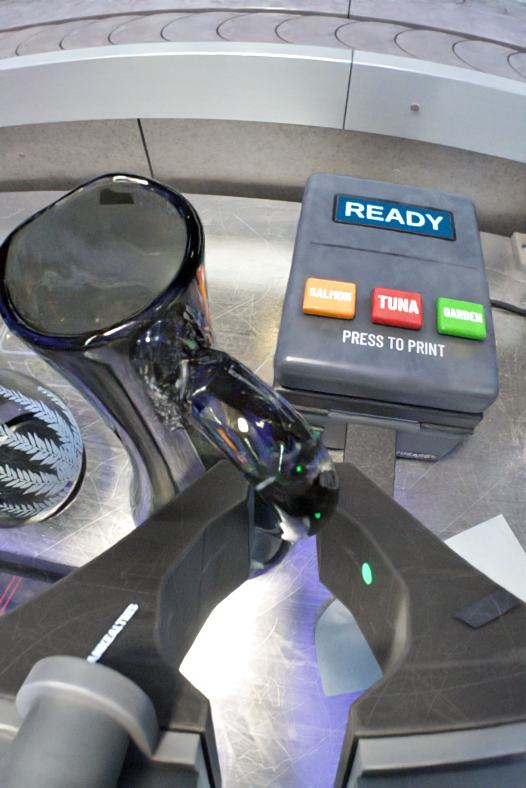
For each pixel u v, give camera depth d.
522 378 0.364
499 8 0.433
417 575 0.072
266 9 0.380
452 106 0.331
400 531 0.086
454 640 0.057
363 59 0.316
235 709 0.254
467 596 0.066
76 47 0.353
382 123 0.362
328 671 0.265
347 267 0.266
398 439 0.292
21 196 0.479
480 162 0.387
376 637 0.081
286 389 0.263
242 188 0.475
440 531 0.308
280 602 0.287
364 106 0.349
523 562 0.279
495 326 0.389
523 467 0.328
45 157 0.454
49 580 0.288
